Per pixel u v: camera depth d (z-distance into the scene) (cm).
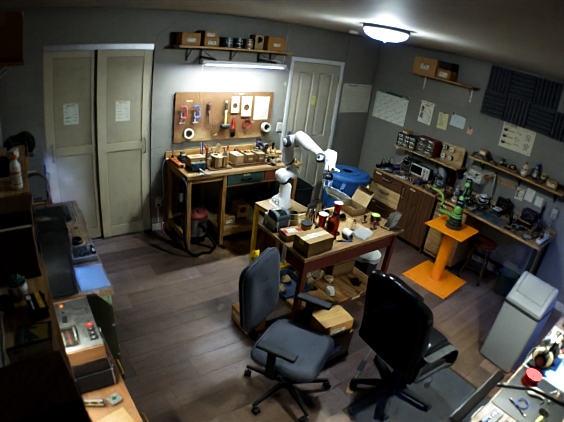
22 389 67.5
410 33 263.4
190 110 409.6
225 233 436.5
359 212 345.6
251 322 229.4
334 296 329.9
